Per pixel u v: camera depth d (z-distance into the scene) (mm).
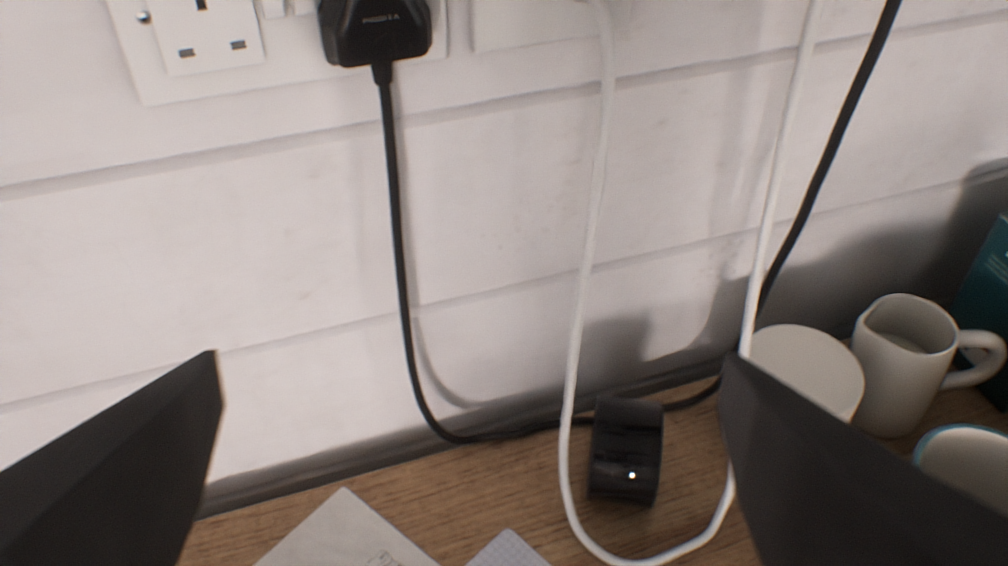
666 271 589
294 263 474
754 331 677
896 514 85
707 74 483
